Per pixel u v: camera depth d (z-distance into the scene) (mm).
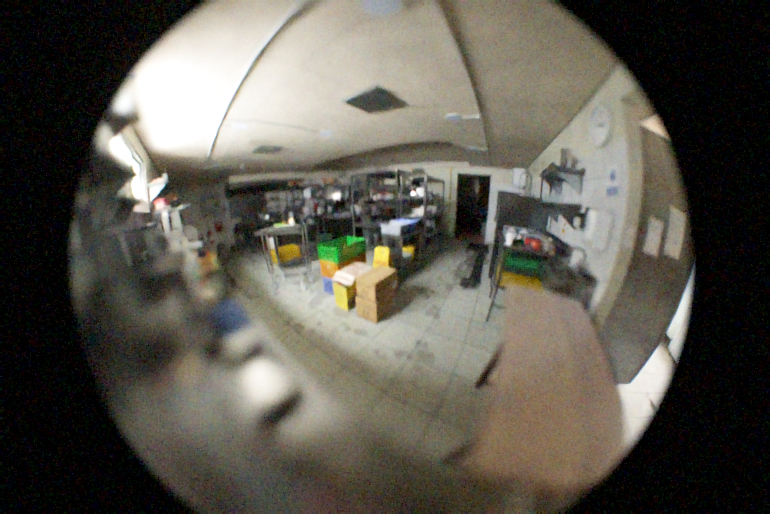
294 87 931
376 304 1764
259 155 2553
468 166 4418
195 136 1082
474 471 188
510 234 1522
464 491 135
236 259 3905
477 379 1077
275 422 265
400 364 1346
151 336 138
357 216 4086
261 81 737
